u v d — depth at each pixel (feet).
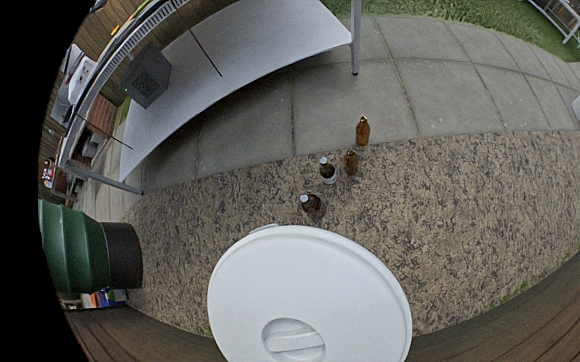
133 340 1.049
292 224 2.830
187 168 3.004
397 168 3.027
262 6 3.130
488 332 1.855
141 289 2.362
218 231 2.775
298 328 1.038
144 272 2.477
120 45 0.596
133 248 2.352
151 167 3.012
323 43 2.698
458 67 3.564
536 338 1.171
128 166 2.237
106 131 2.931
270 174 2.992
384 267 1.175
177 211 2.824
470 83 3.467
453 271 2.681
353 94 3.315
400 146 3.108
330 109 3.242
